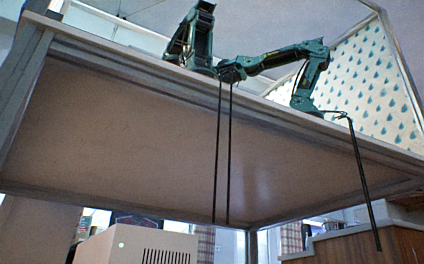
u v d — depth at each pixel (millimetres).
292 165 1205
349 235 2210
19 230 1601
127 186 1427
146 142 1078
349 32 1839
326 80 1893
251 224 1868
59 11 1756
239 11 2501
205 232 4717
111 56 714
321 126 967
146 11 2522
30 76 601
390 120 1463
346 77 1775
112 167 1257
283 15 2524
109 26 2515
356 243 2149
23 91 581
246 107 860
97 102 888
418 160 1144
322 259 2316
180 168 1252
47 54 675
